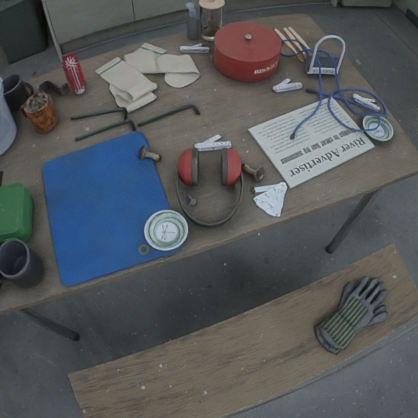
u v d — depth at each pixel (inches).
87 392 36.86
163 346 39.64
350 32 92.80
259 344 39.80
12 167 36.81
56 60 86.66
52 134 38.69
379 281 42.88
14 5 69.78
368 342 39.52
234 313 59.02
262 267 62.51
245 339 40.06
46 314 58.20
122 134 38.51
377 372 53.85
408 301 41.58
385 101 80.45
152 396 37.03
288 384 37.67
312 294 42.33
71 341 56.33
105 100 40.79
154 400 36.83
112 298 59.88
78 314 58.46
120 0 76.77
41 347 55.52
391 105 79.96
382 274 43.28
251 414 51.58
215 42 40.34
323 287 42.69
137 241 32.97
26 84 38.50
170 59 43.63
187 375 38.21
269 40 40.64
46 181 35.75
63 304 59.13
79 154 37.18
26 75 84.66
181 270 62.22
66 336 51.81
